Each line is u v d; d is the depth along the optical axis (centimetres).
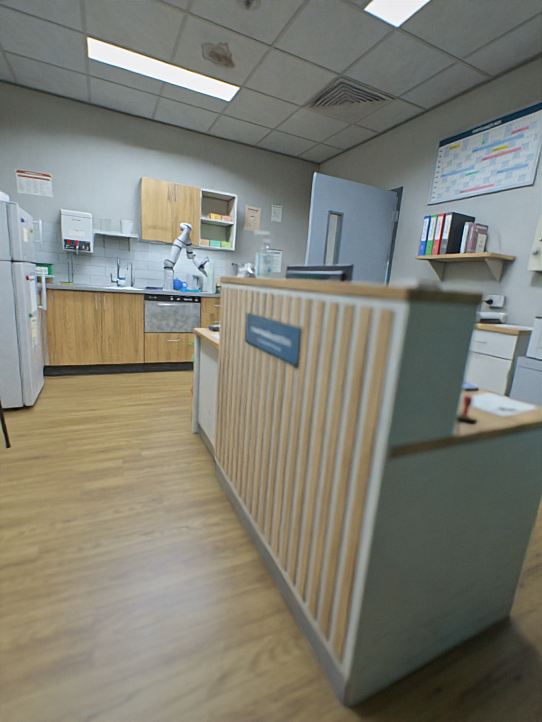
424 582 91.8
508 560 110.1
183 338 385.5
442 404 78.3
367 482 77.9
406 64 253.1
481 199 271.8
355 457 82.0
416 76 266.2
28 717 83.2
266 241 148.9
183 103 334.0
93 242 377.9
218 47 249.9
